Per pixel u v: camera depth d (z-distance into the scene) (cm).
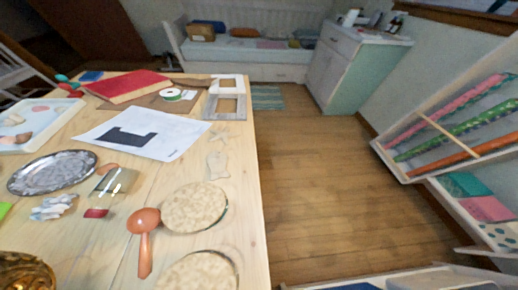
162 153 39.7
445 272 73.0
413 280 67.8
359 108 174.2
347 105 166.9
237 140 45.0
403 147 125.8
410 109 119.9
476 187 80.2
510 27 72.2
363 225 98.1
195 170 37.3
